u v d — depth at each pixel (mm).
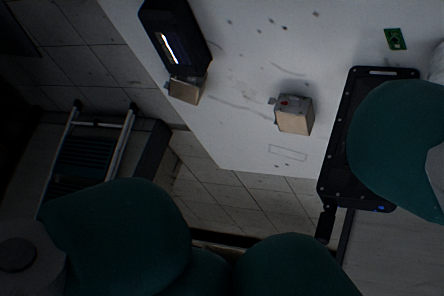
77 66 2374
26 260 71
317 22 600
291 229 3523
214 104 800
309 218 3292
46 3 1999
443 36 574
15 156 2692
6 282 67
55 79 2527
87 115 2774
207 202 3463
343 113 616
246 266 94
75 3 1966
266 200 3203
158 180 2810
